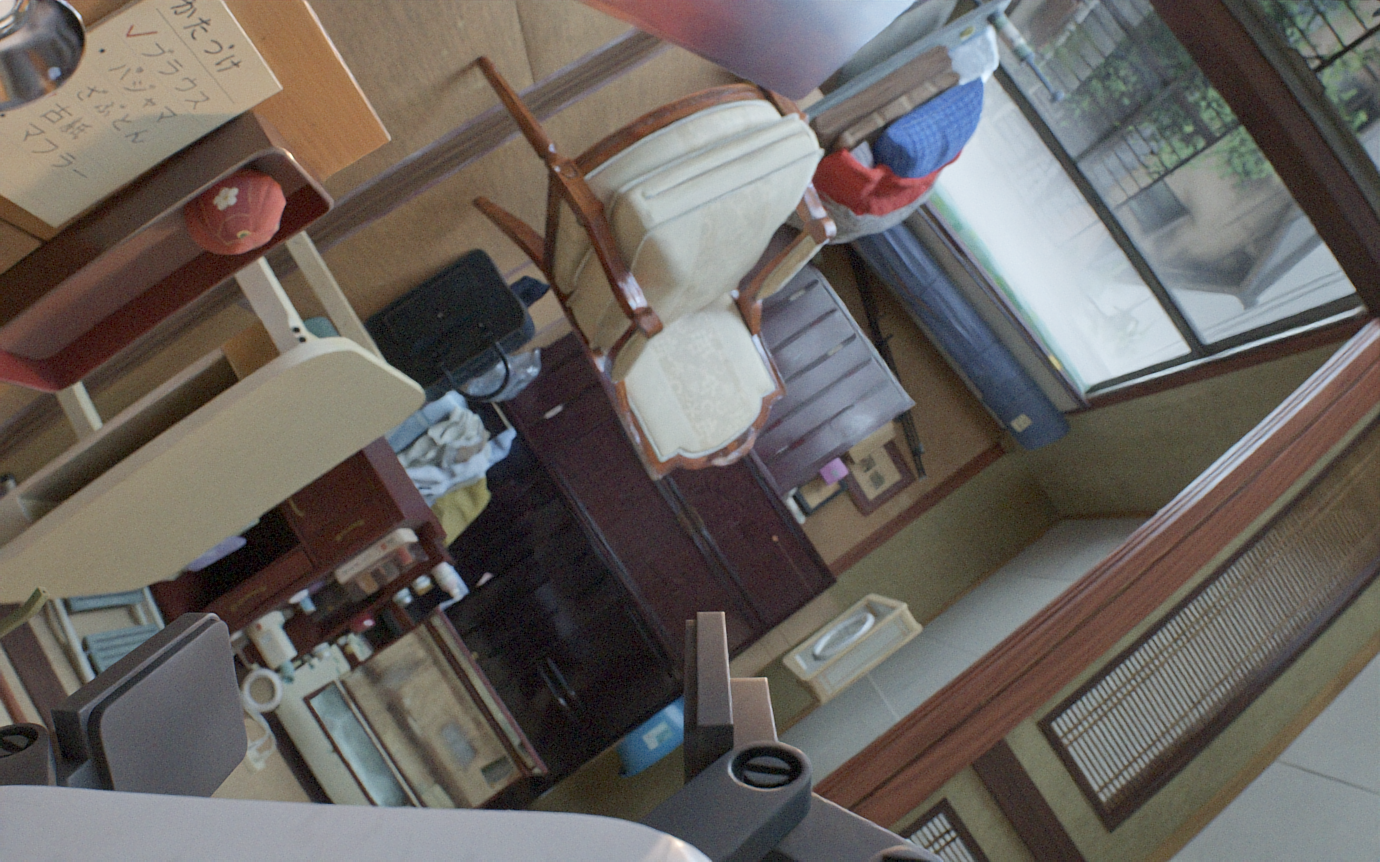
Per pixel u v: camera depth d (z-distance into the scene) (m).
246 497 1.569
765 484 4.030
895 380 4.325
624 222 1.630
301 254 1.752
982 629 3.988
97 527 1.221
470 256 2.490
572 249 1.822
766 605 3.948
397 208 2.005
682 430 2.238
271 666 2.320
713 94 1.764
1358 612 1.964
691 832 0.090
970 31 2.446
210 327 1.925
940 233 3.865
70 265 0.408
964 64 2.600
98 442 1.193
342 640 2.629
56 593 1.339
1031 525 4.736
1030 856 1.801
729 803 0.096
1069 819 1.821
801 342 4.311
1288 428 1.992
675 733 3.872
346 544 2.362
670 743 3.855
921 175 2.463
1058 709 1.848
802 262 2.098
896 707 3.780
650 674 3.851
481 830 0.080
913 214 3.932
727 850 0.087
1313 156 2.114
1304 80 2.137
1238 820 1.771
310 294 2.109
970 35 2.505
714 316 2.312
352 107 0.488
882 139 2.322
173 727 0.126
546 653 3.817
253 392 1.178
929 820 1.785
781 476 4.200
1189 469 3.427
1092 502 4.347
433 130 1.804
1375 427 2.035
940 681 3.733
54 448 1.906
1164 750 1.904
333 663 3.291
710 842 0.089
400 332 2.417
